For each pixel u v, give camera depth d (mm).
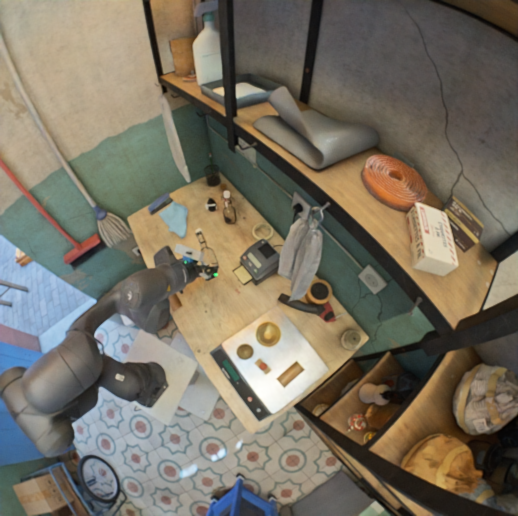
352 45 294
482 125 206
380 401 556
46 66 368
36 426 210
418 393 353
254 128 413
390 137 370
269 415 666
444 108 245
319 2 259
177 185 1262
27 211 690
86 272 1227
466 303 246
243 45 504
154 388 779
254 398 695
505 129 176
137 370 647
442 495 108
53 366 270
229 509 793
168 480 1038
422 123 296
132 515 815
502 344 315
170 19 519
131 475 1011
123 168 943
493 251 283
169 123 710
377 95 333
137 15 435
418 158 344
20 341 1159
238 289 926
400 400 657
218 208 1129
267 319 815
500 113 169
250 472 1125
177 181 1240
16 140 465
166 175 1156
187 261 637
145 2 368
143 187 1111
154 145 966
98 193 939
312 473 1120
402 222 309
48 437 213
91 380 330
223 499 879
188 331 833
